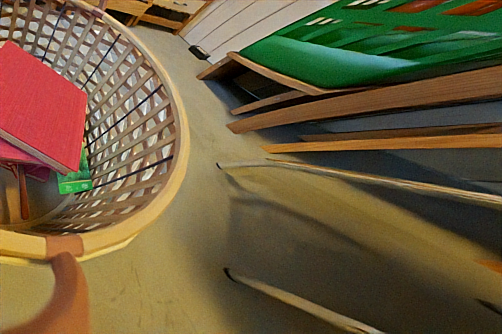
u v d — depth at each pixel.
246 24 0.909
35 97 0.300
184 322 0.298
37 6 0.353
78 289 0.058
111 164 0.329
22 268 0.307
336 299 0.383
